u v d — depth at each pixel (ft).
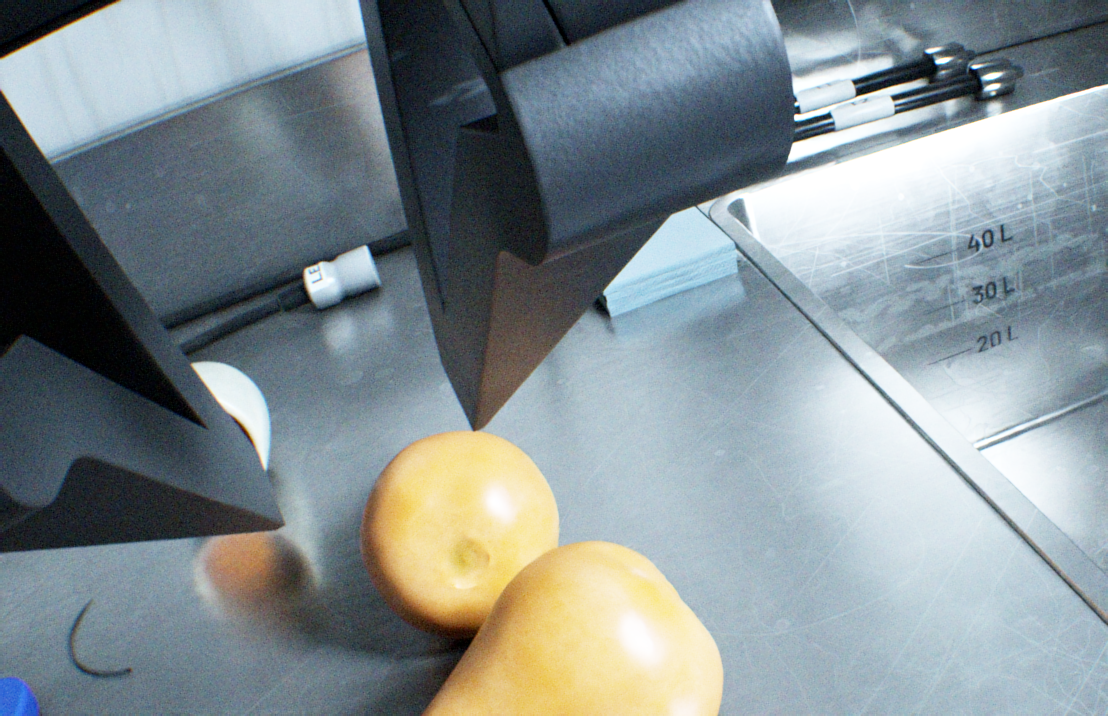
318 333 2.126
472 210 0.323
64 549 1.649
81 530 0.328
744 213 2.309
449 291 0.404
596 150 0.258
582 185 0.260
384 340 2.045
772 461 1.536
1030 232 2.571
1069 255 2.633
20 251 0.326
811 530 1.405
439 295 0.427
